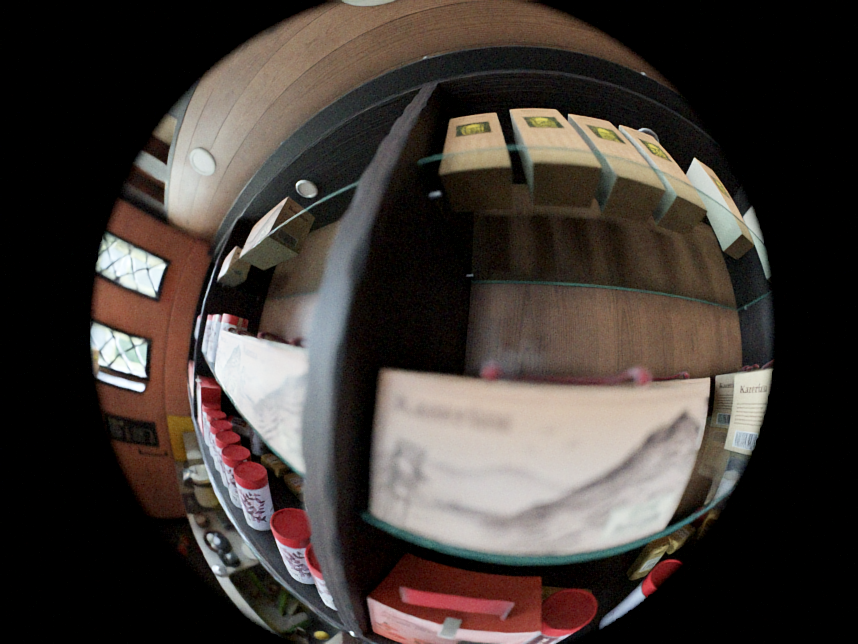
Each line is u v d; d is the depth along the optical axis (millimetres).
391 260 126
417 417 96
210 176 319
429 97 152
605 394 67
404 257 142
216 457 242
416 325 167
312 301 569
